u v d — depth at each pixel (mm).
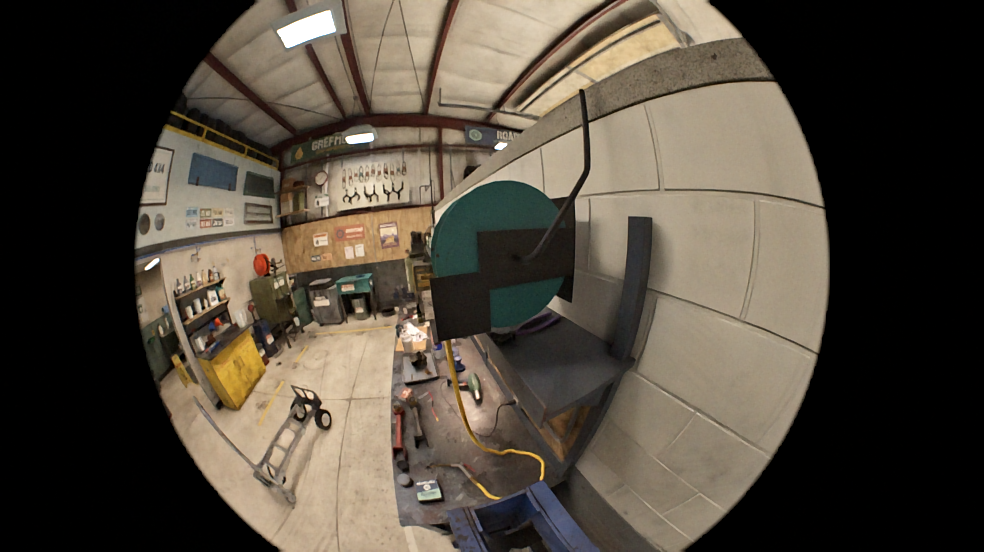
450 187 4778
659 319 294
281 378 1740
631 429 311
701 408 153
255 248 2320
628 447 300
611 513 219
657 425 242
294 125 2660
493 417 934
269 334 2186
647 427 267
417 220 4589
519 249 420
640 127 258
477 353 1574
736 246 132
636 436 288
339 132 3492
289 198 3095
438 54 1966
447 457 673
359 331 3532
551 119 501
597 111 341
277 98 1458
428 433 815
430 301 2153
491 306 435
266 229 2722
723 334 151
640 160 288
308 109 2362
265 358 1882
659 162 250
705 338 187
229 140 992
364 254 4304
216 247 1197
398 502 383
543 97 2932
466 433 827
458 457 676
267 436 738
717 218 162
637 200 321
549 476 526
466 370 1366
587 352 405
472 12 1164
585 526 284
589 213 462
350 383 2091
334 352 2727
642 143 269
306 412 1339
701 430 129
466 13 1184
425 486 477
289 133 2802
